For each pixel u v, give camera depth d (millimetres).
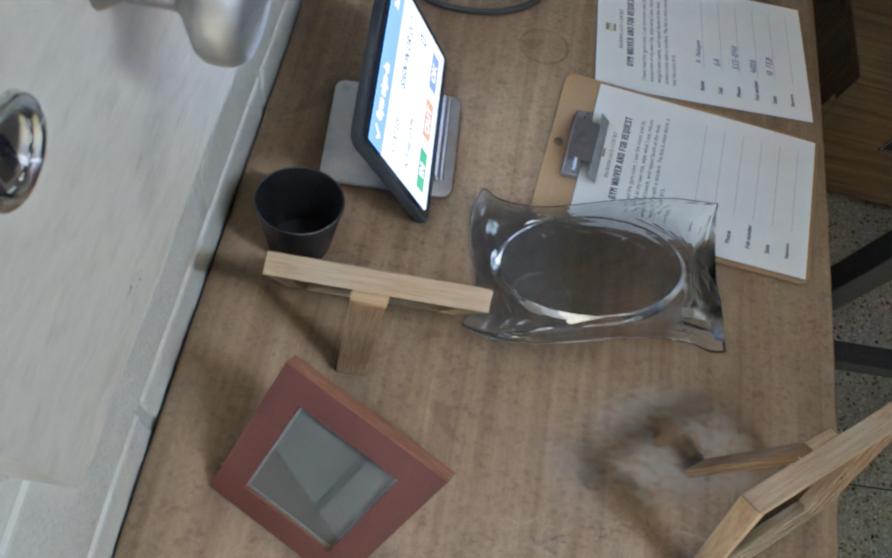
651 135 944
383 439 556
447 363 787
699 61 1015
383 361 777
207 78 256
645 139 940
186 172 259
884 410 615
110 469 608
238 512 696
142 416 691
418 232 844
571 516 744
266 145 857
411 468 558
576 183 898
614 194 900
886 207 1936
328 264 584
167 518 685
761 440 808
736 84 1009
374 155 710
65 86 152
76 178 169
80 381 204
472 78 942
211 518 691
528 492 746
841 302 1217
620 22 1020
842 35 1566
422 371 779
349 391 758
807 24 1081
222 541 684
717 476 784
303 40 925
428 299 591
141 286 239
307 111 884
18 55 130
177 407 726
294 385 572
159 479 697
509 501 740
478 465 749
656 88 983
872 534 1573
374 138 711
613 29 1012
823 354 863
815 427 825
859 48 1495
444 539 716
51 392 184
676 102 974
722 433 804
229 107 716
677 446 791
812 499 737
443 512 726
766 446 806
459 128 909
